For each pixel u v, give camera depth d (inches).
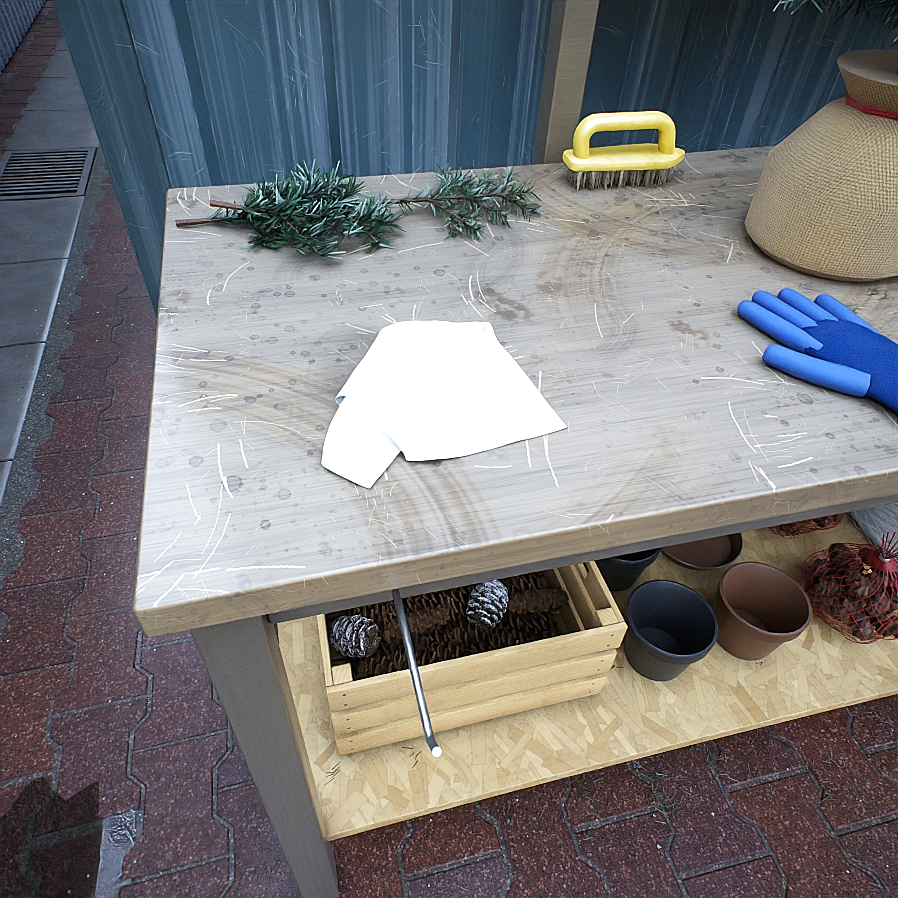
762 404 22.86
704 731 39.97
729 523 20.56
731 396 23.12
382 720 35.78
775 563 48.93
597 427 21.75
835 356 23.80
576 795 45.37
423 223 31.53
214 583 17.04
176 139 39.49
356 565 17.60
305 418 21.58
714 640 39.40
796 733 48.98
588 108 44.91
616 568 43.73
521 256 29.61
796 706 41.31
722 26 43.54
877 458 21.16
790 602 42.93
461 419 21.70
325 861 35.49
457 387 22.67
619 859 42.84
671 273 28.96
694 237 31.39
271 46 37.85
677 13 41.67
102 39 35.12
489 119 43.77
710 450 21.16
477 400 22.39
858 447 21.49
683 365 24.29
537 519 18.90
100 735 47.20
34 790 44.66
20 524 59.99
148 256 43.26
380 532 18.38
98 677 50.17
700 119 47.47
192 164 40.61
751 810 45.18
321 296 26.75
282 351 24.08
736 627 40.95
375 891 41.14
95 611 54.06
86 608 54.22
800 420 22.33
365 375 22.22
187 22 36.31
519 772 37.91
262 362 23.58
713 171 36.94
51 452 66.36
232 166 41.85
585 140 33.33
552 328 25.71
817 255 28.14
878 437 21.86
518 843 43.24
